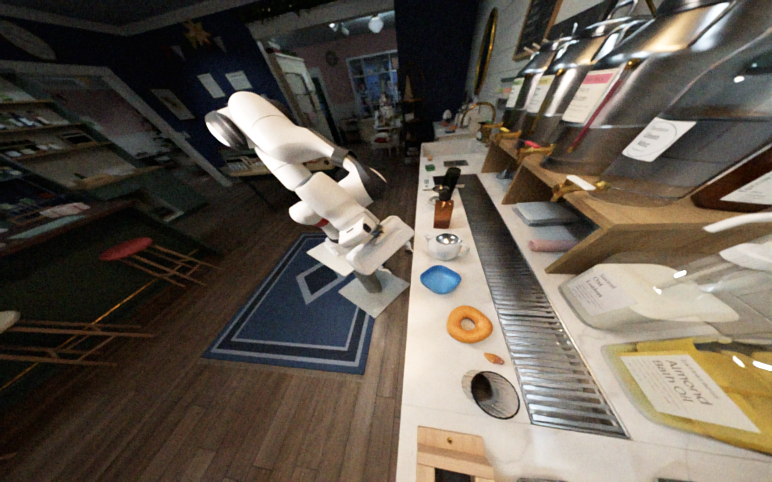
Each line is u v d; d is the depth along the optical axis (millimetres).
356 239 330
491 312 436
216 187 4198
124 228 1544
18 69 1976
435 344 396
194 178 5100
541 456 265
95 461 893
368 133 6012
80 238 1348
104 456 903
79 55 2331
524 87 646
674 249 361
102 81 5110
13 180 1970
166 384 1122
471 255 586
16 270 1137
